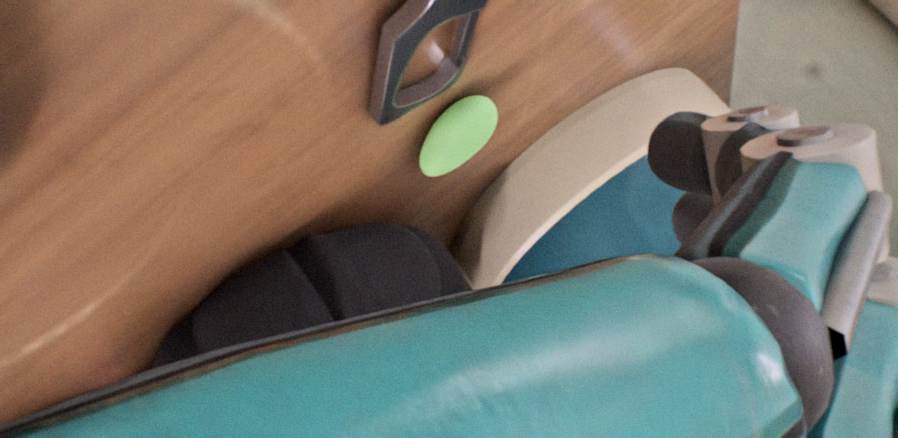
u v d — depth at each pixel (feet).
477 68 0.660
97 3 0.393
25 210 0.482
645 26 0.785
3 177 0.450
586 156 0.834
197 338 0.679
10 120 0.420
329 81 0.556
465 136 0.662
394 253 0.725
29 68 0.400
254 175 0.596
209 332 0.668
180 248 0.618
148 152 0.505
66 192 0.491
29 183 0.466
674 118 0.256
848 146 0.170
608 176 0.825
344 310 0.675
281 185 0.630
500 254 0.887
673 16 0.804
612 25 0.741
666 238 0.793
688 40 0.879
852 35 1.249
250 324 0.654
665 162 0.252
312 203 0.683
